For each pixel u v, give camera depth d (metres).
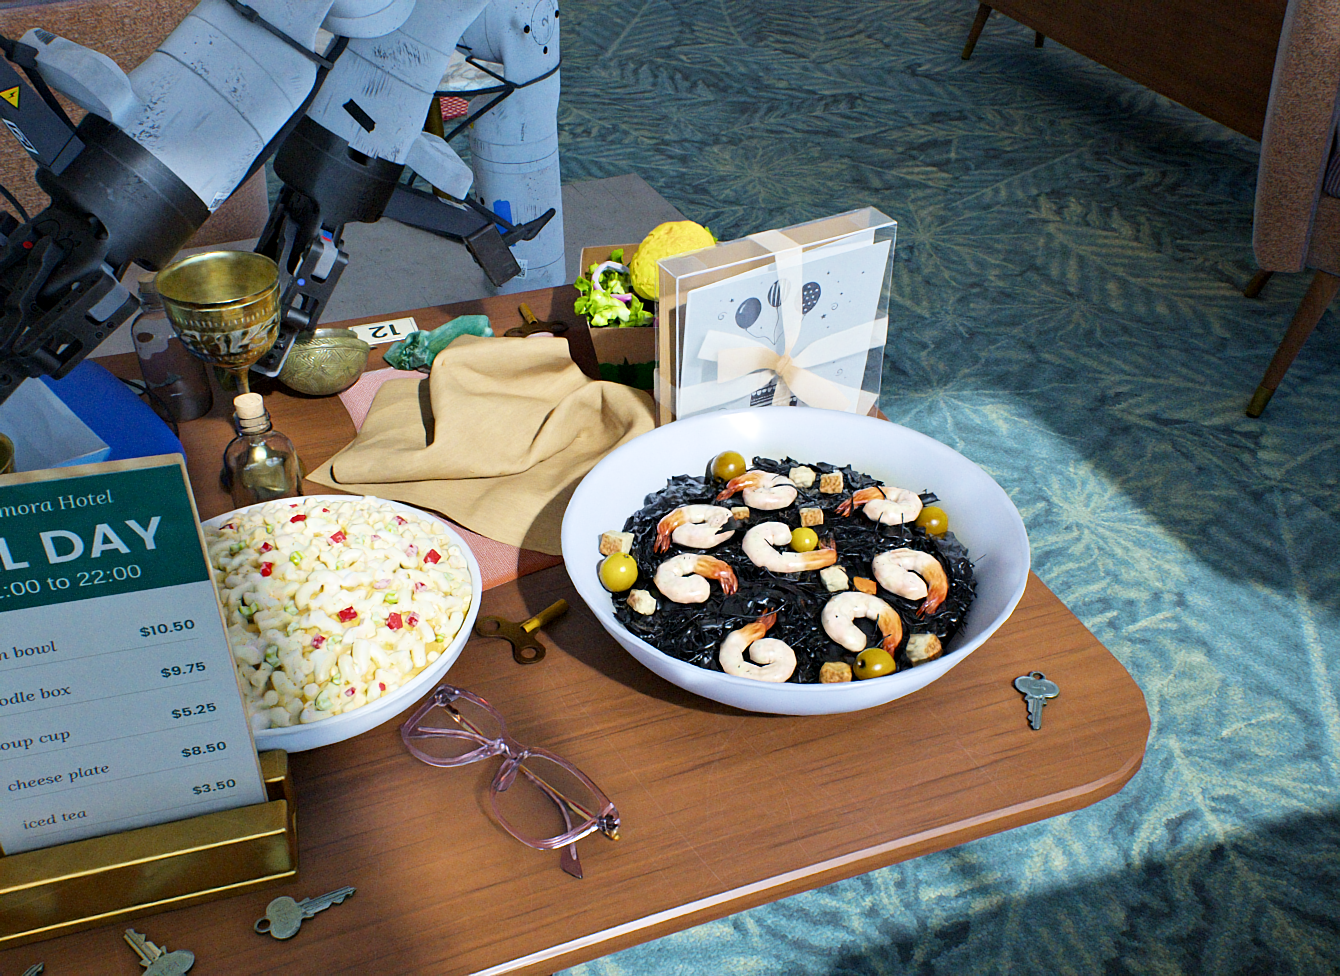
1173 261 2.821
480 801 0.672
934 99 3.610
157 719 0.589
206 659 0.578
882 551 0.747
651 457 0.812
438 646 0.702
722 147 3.361
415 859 0.644
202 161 0.755
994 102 3.583
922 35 4.034
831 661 0.678
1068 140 3.362
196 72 0.752
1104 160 3.256
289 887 0.633
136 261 0.778
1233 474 2.203
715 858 0.643
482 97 1.426
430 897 0.627
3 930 0.604
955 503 0.787
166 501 0.532
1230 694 1.798
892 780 0.682
